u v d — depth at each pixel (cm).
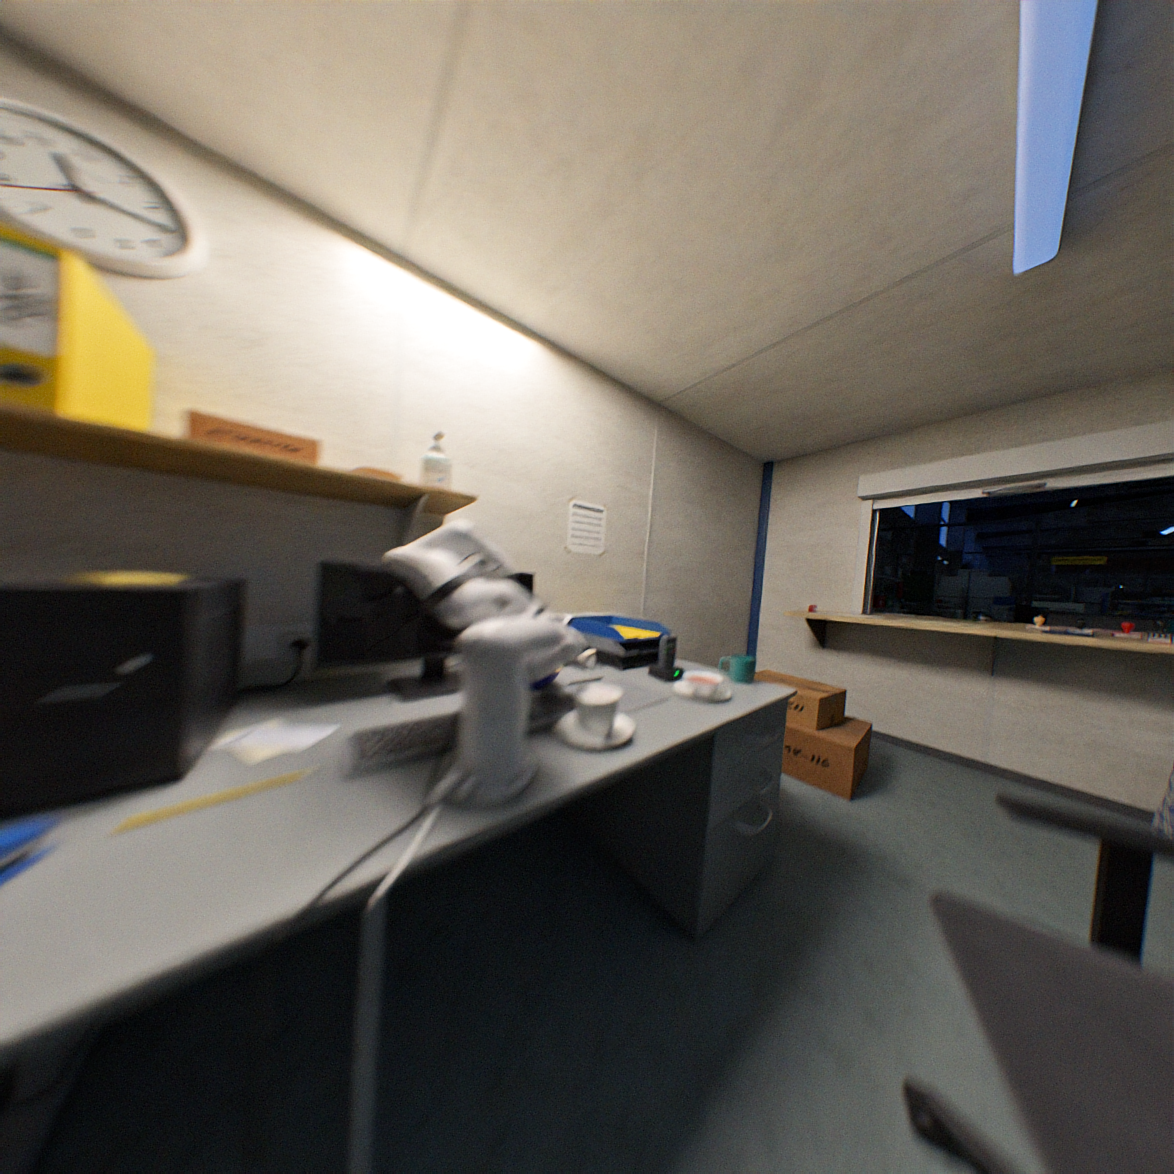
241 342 80.0
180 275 73.2
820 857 106.0
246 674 84.5
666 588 187.0
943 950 79.8
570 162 74.6
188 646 45.0
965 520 1507.9
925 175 74.2
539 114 67.1
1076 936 84.5
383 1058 58.1
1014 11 53.1
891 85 61.3
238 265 78.8
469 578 52.8
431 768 51.4
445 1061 58.0
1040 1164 30.7
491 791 45.3
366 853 34.9
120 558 71.2
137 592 42.0
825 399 162.5
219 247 76.8
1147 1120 32.4
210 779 46.5
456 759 54.2
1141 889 49.6
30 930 26.7
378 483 74.7
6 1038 20.8
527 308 115.5
